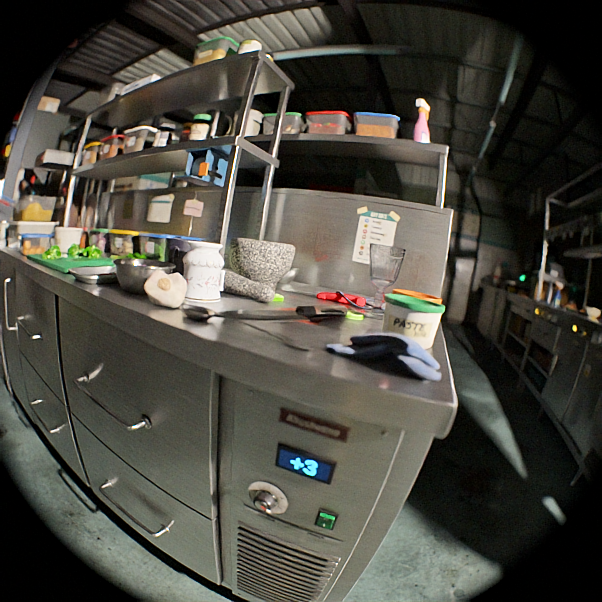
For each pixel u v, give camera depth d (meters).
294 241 1.101
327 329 0.503
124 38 2.356
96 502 0.757
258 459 0.405
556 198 2.510
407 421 0.287
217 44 0.893
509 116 3.282
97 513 0.706
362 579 0.678
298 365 0.329
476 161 4.019
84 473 0.685
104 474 0.606
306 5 2.016
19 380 0.898
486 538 0.793
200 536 0.479
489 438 1.648
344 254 1.040
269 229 1.133
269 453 0.397
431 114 4.218
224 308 0.536
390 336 0.363
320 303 0.736
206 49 0.927
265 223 1.090
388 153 1.088
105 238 1.205
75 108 4.297
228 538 0.477
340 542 0.369
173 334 0.389
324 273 1.071
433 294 0.943
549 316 2.017
